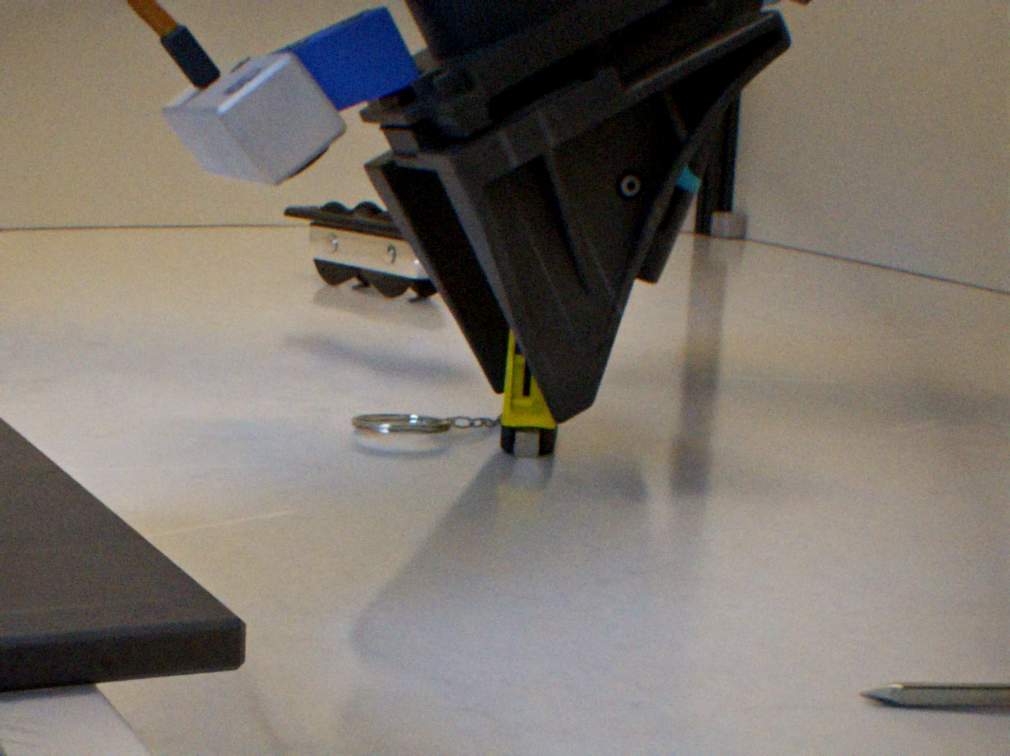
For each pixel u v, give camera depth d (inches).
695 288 36.75
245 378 23.79
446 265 20.58
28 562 8.21
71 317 29.08
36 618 7.41
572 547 15.97
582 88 17.25
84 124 43.98
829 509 17.86
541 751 11.22
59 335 27.15
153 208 45.39
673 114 17.80
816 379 25.92
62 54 43.15
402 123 18.21
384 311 30.79
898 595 14.92
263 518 16.59
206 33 44.21
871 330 31.90
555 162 17.58
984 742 11.60
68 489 9.59
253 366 24.74
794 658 13.17
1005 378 27.32
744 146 49.42
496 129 17.48
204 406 21.80
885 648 13.49
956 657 13.34
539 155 17.59
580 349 19.02
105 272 35.42
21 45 42.72
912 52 42.24
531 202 18.25
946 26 40.95
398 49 18.20
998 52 39.45
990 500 18.68
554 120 17.31
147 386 23.03
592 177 18.30
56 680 7.28
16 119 43.34
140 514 16.61
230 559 15.22
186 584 7.93
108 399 22.10
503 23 17.83
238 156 17.49
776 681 12.65
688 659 13.05
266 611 13.84
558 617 13.93
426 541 15.98
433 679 12.45
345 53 18.06
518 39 17.43
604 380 24.75
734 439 21.12
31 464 10.15
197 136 18.85
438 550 15.70
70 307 30.26
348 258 33.53
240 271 36.09
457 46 18.26
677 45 22.79
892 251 44.10
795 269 42.28
